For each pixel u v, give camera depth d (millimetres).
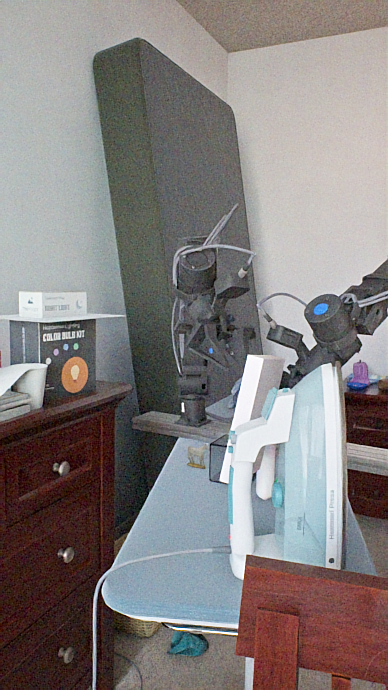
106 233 2248
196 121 2407
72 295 1377
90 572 1471
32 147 1835
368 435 2601
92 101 2110
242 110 3242
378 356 3065
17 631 1229
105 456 1486
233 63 3236
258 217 3266
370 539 2581
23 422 1141
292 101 3119
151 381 2101
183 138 2271
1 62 1694
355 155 3009
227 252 2598
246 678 1294
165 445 2104
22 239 1820
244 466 748
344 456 723
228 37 3035
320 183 3100
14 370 1174
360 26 2887
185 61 2768
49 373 1287
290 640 487
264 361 810
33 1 1801
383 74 2914
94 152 2141
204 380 1375
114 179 2078
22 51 1770
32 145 1835
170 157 2147
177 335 2065
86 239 2130
